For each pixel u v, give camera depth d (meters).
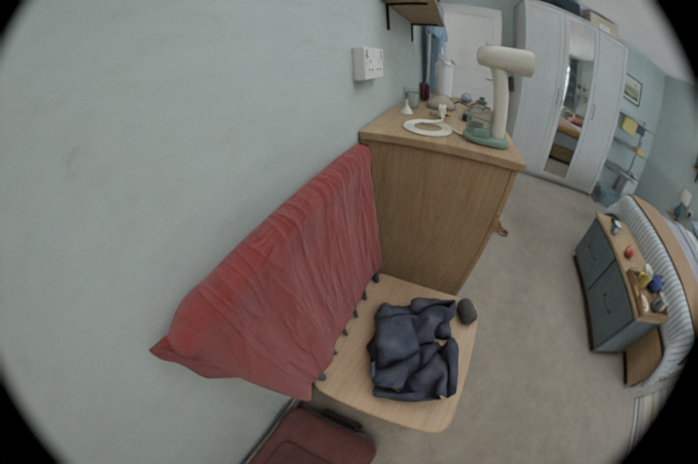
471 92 2.213
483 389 0.619
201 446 0.224
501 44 1.697
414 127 0.548
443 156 0.494
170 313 0.205
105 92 0.094
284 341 0.308
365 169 0.466
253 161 0.293
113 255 0.135
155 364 0.174
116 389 0.106
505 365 0.675
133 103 0.125
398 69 0.793
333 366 0.497
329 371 0.486
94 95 0.085
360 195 0.479
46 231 0.063
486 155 0.422
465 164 0.474
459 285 0.720
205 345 0.180
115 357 0.120
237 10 0.176
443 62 0.788
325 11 0.311
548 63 1.183
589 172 1.430
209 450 0.243
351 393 0.431
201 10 0.139
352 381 0.458
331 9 0.323
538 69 1.300
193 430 0.215
